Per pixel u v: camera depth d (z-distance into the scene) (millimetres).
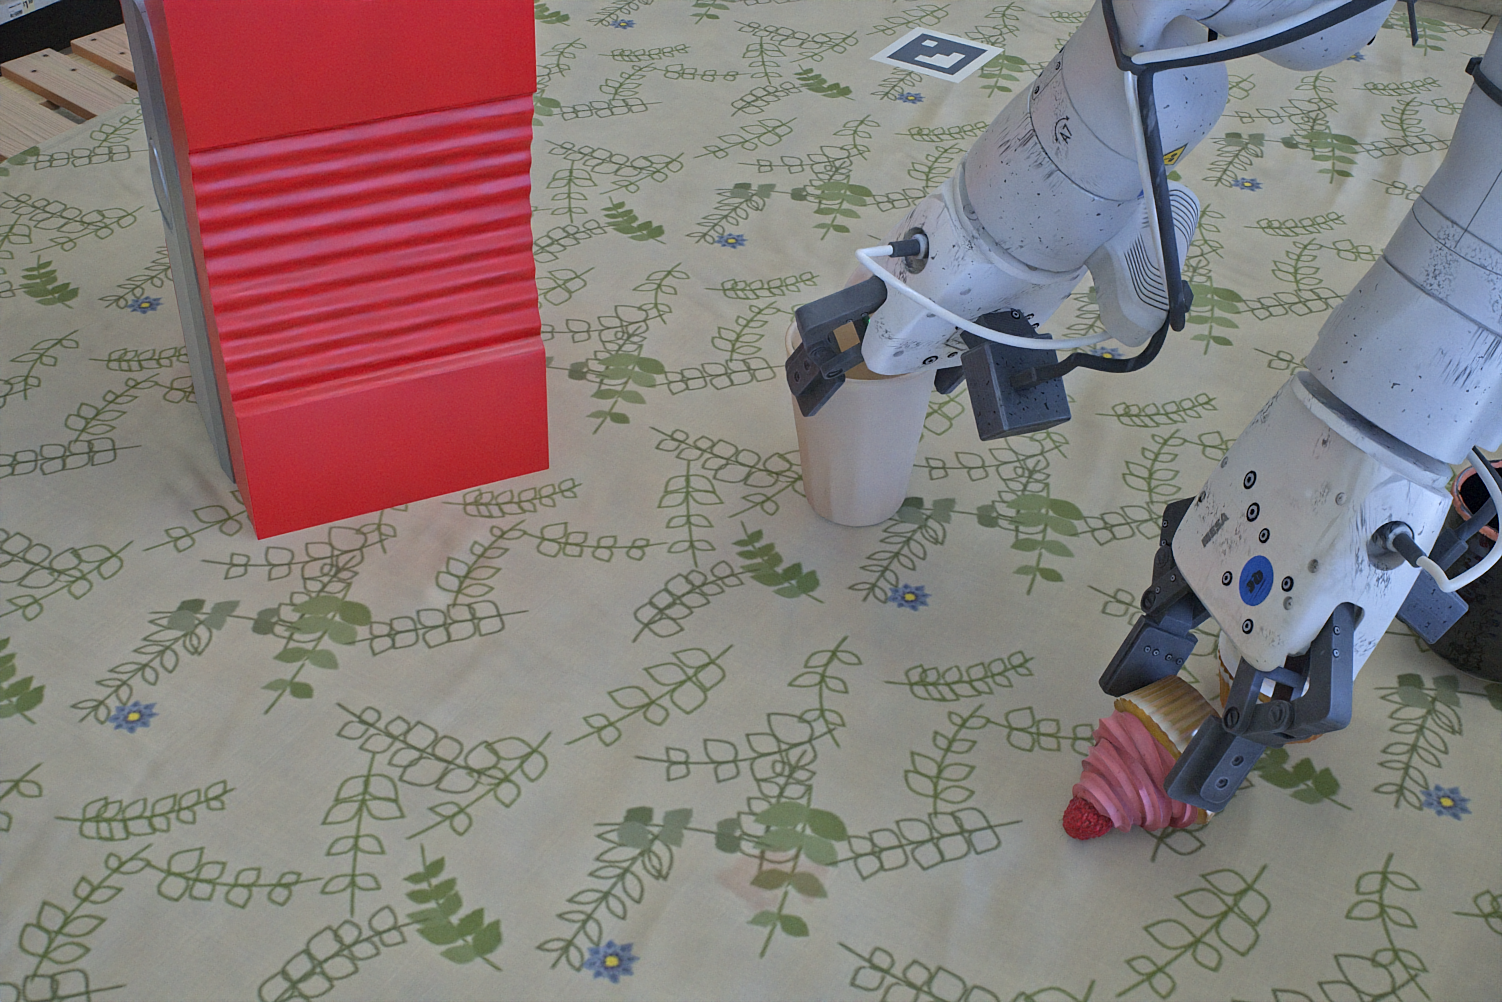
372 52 897
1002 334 833
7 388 1135
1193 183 1384
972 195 839
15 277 1245
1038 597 985
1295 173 1400
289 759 879
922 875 826
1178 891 820
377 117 916
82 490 1051
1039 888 820
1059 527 1036
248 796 859
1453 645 922
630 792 865
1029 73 1545
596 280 1253
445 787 865
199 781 866
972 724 905
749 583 991
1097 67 757
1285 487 773
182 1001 764
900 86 1519
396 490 1037
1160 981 780
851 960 786
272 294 959
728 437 1103
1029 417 877
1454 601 805
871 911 808
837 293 891
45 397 1127
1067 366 843
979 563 1008
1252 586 776
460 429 1034
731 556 1010
